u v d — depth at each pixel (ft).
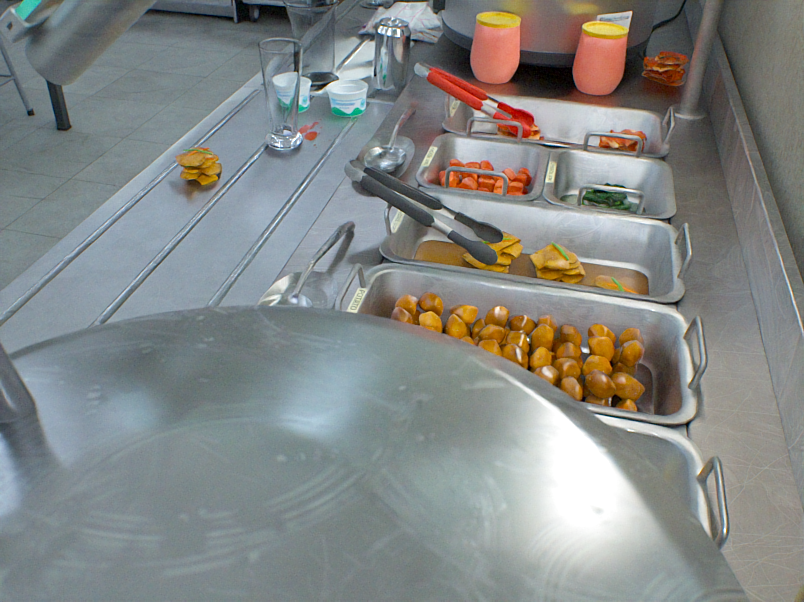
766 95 3.410
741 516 1.949
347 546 0.634
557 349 2.695
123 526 0.642
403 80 4.728
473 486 0.716
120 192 3.627
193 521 0.648
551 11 4.377
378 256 2.905
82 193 9.443
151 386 0.813
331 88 4.500
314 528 0.647
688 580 0.680
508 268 3.228
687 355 2.451
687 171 3.590
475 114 4.359
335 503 0.670
